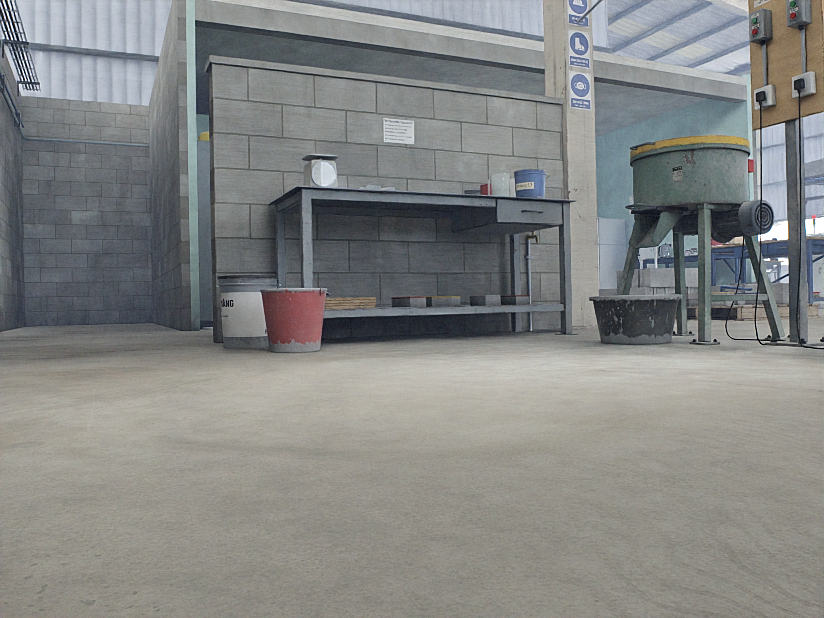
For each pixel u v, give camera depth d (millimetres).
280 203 3885
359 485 776
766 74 2858
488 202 3900
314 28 6617
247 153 3999
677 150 3143
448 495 729
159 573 525
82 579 514
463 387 1658
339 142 4227
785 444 934
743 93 8991
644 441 981
